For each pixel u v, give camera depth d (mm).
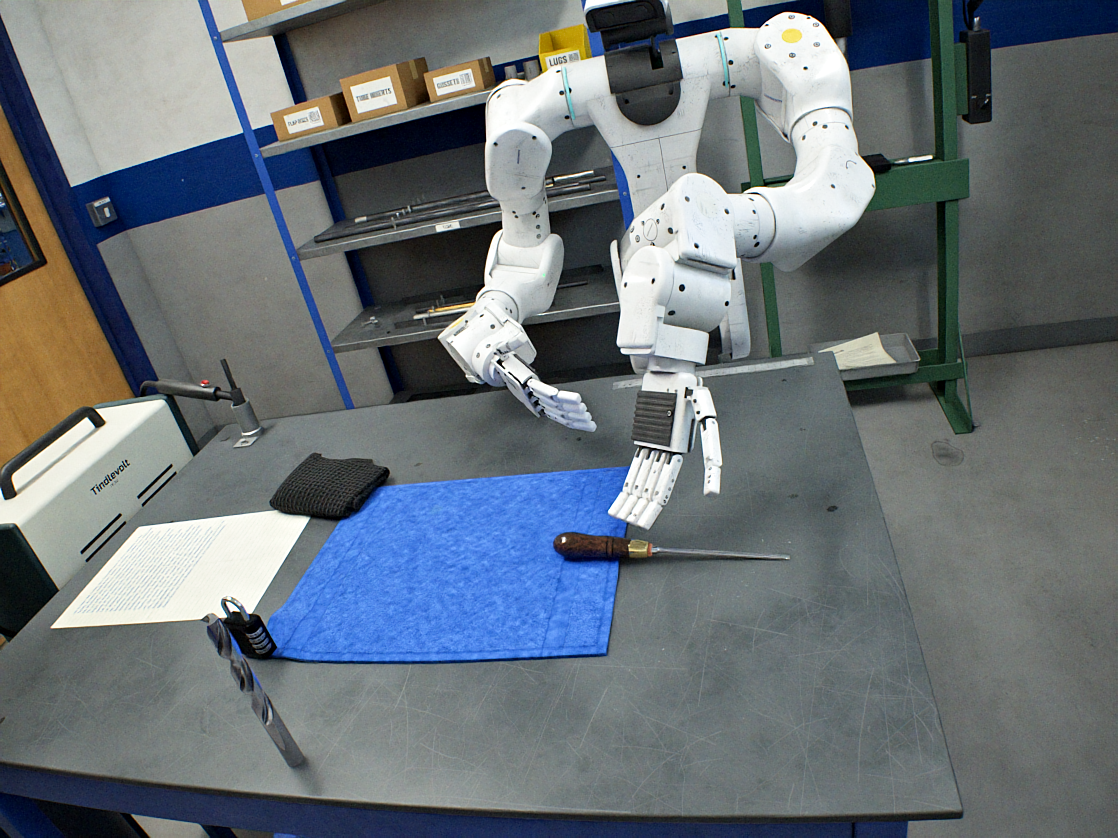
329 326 3211
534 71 2240
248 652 844
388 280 3054
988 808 1315
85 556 1199
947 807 522
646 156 1203
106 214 2991
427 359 3204
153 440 1380
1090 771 1316
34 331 2782
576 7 2431
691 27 2400
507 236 1413
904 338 2601
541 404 1059
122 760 744
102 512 1245
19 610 1170
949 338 2413
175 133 2895
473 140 2714
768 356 2922
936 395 2583
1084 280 2548
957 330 2390
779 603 748
